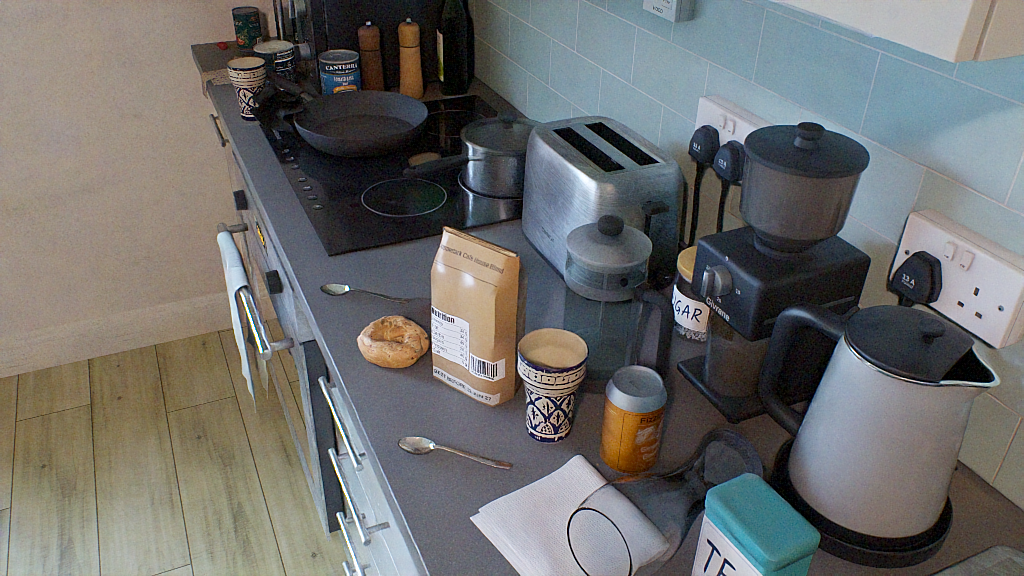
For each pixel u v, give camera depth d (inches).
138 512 81.13
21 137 86.54
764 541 27.96
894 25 21.67
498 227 55.92
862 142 39.28
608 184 44.72
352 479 56.93
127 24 85.34
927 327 30.22
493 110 73.44
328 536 64.44
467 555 33.10
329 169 62.59
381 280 50.10
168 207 96.58
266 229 58.92
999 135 32.91
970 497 36.17
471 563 32.78
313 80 75.73
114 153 91.13
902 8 21.34
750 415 39.56
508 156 57.32
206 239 100.44
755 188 45.11
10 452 87.67
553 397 36.61
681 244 54.41
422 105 68.94
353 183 60.65
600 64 59.59
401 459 37.51
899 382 29.77
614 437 35.67
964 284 34.21
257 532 79.32
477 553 33.19
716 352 43.32
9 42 81.86
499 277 37.18
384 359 42.39
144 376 98.58
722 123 46.04
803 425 34.58
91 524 79.79
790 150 34.88
